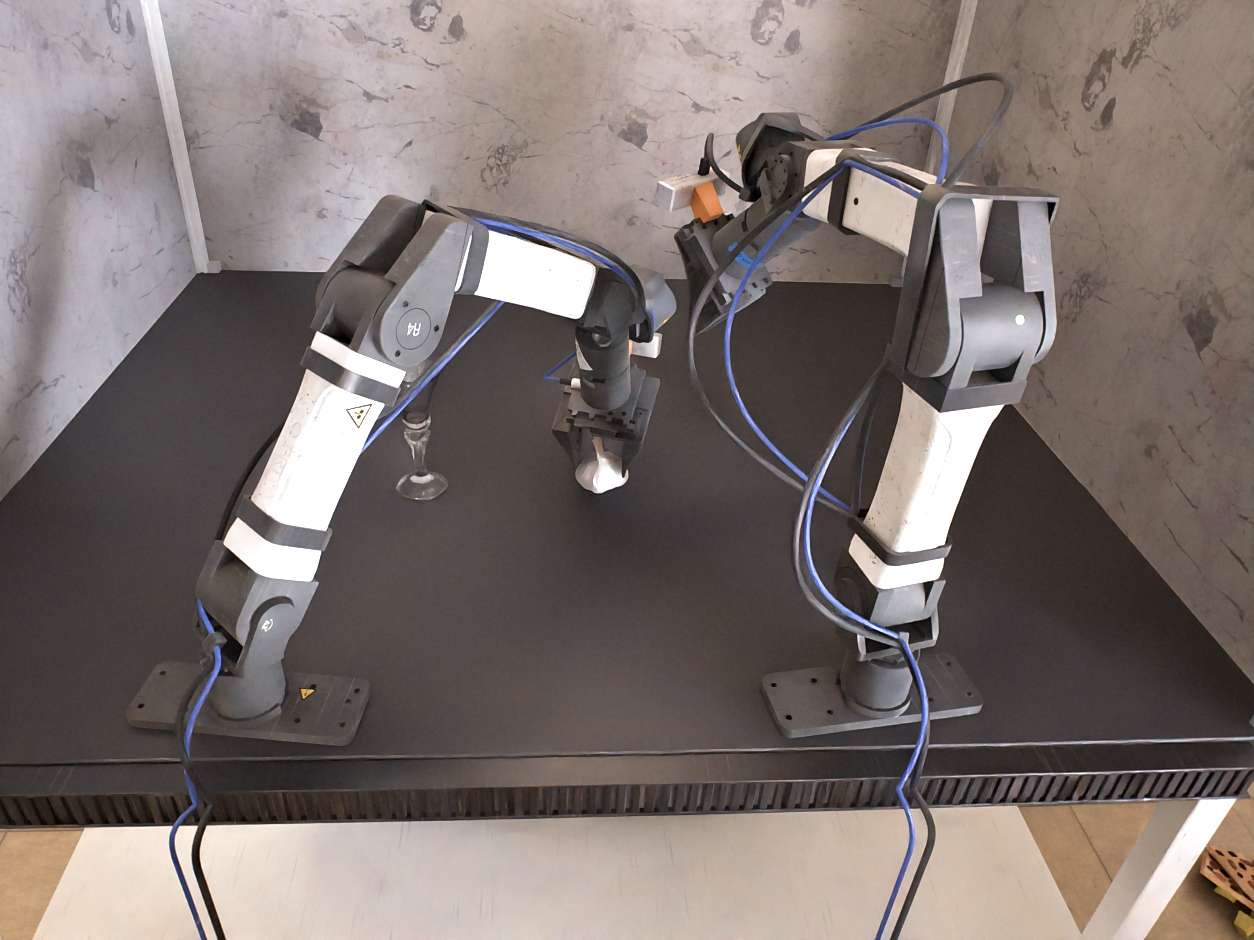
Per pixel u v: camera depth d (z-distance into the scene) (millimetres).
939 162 1631
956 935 1165
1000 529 1104
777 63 1542
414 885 1189
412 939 1129
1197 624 974
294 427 738
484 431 1239
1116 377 1126
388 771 773
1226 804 914
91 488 1088
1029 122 1330
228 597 739
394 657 880
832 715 831
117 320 1349
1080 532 1106
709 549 1045
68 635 883
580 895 1188
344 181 1604
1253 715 854
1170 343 1028
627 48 1514
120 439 1181
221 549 754
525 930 1145
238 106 1525
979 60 1484
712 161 922
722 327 1562
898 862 1250
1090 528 1114
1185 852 957
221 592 745
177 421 1224
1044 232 634
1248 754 830
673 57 1526
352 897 1171
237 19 1454
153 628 897
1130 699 878
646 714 835
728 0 1484
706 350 1483
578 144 1594
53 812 754
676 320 1578
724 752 806
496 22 1481
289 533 735
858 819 1305
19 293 1094
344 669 864
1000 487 1182
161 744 781
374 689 845
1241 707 875
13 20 1074
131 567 972
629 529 1069
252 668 749
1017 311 632
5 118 1061
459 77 1523
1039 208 632
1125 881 1024
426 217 764
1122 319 1115
